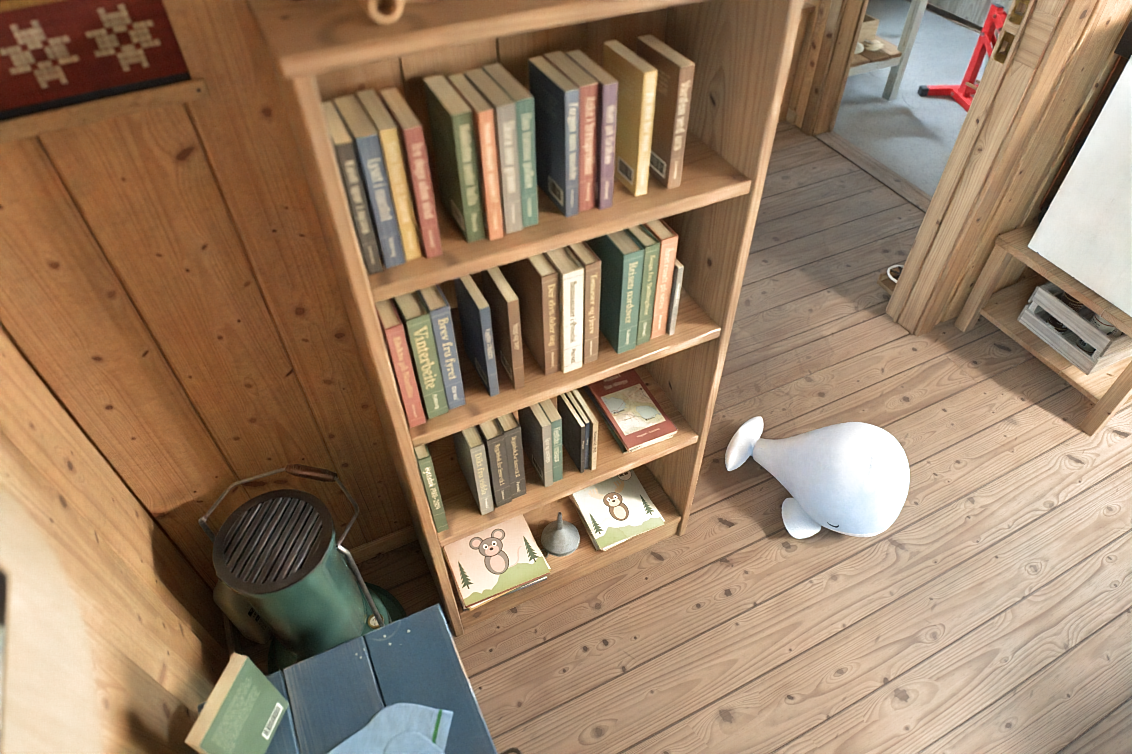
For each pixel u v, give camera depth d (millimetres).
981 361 2200
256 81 914
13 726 444
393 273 886
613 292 1140
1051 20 1561
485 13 694
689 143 1110
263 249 1078
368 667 1118
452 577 1595
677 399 1519
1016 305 2237
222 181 981
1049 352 2089
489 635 1602
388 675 1109
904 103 3429
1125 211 1719
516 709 1490
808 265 2535
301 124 724
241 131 948
